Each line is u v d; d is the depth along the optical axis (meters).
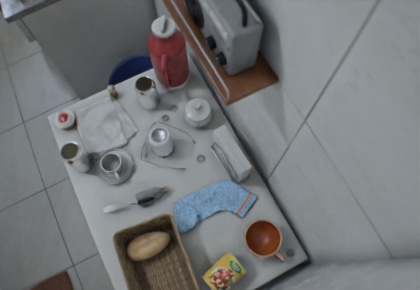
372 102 0.417
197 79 1.175
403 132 0.388
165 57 0.957
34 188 1.796
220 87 0.632
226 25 0.537
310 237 0.901
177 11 0.657
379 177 0.476
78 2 1.221
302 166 0.732
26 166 1.838
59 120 1.076
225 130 0.972
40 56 2.090
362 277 0.537
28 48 2.112
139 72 1.713
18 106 1.968
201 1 0.581
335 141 0.550
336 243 0.745
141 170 1.062
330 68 0.471
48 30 1.262
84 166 1.015
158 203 1.027
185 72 1.095
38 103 1.973
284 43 0.559
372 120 0.434
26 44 2.123
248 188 1.046
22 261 1.663
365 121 0.449
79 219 1.743
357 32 0.385
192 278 0.932
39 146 1.880
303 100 0.591
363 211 0.567
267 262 0.971
